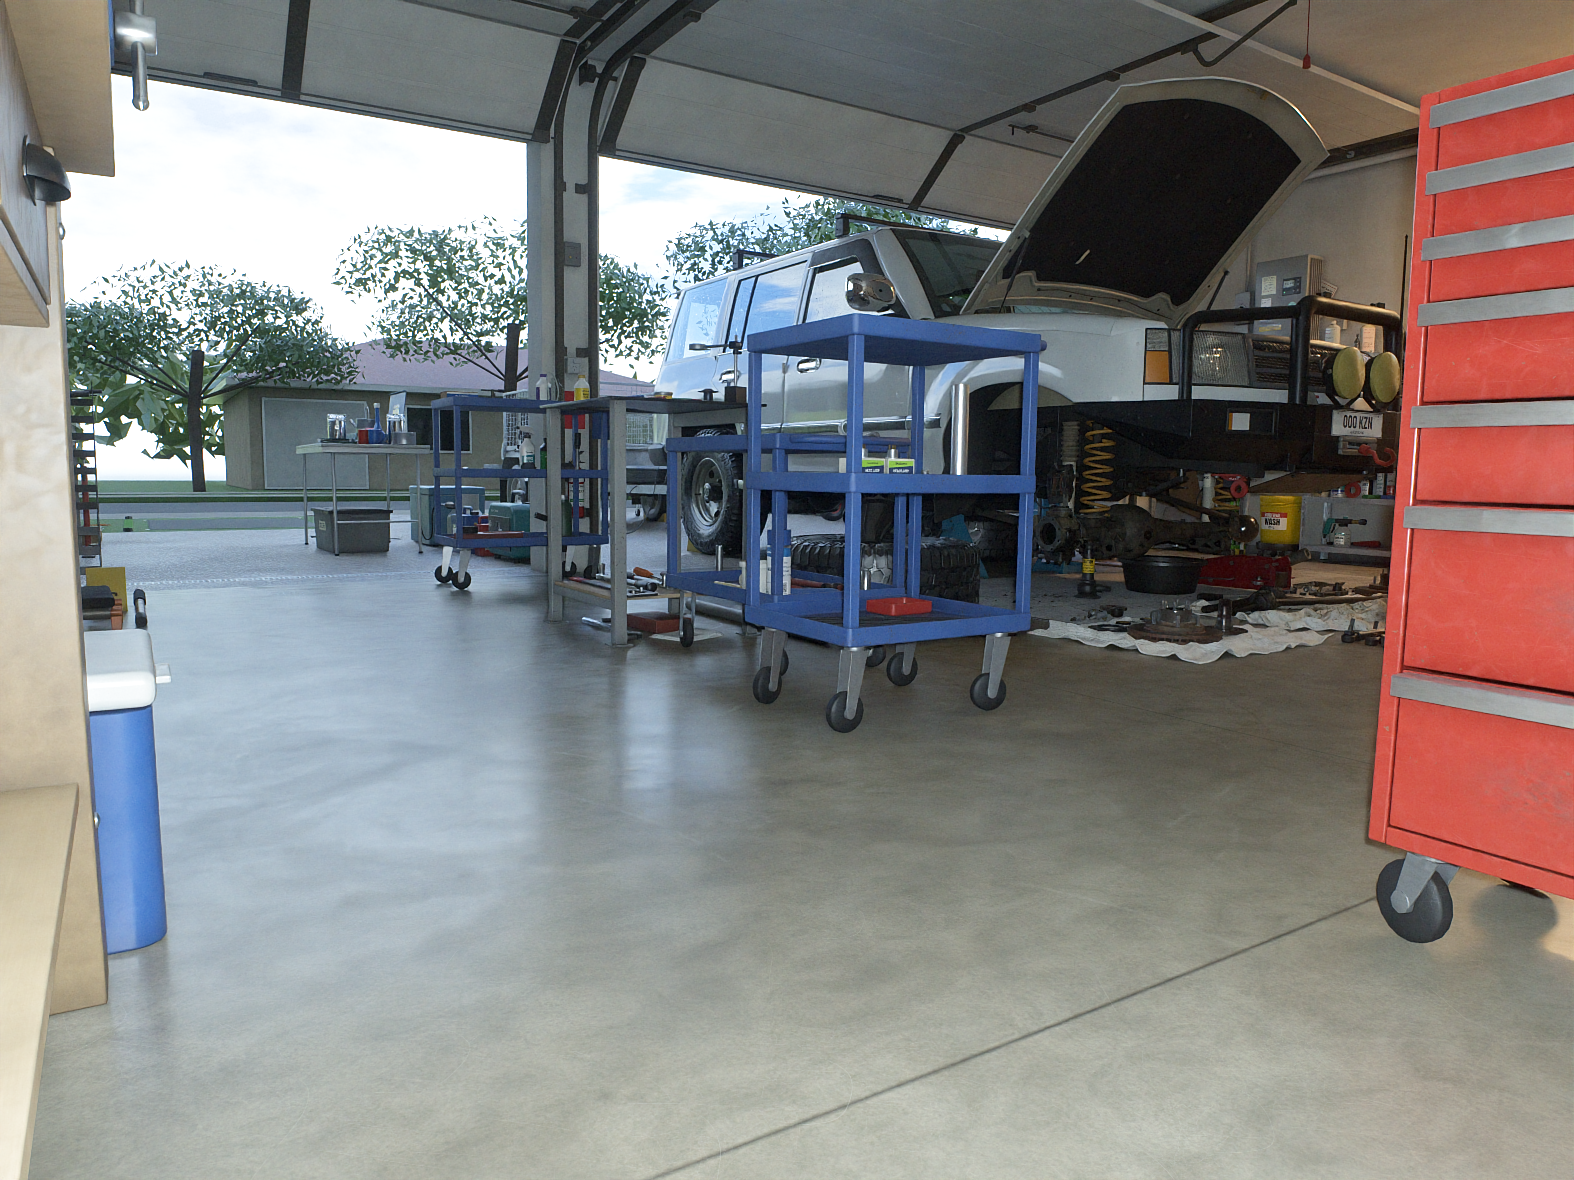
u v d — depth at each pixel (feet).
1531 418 3.392
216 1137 2.796
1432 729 3.819
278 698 8.187
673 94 17.506
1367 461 13.866
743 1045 3.322
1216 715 8.033
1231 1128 2.905
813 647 10.948
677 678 9.221
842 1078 3.145
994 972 3.834
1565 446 3.407
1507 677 3.594
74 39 2.356
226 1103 2.951
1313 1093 3.072
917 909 4.388
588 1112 2.955
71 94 2.712
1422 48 16.635
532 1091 3.051
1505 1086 3.098
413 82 15.793
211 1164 2.685
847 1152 2.795
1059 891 4.593
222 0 13.885
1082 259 16.487
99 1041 3.250
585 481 18.551
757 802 5.791
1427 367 3.769
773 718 7.773
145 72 3.004
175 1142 2.768
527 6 14.939
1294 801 5.900
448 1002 3.557
